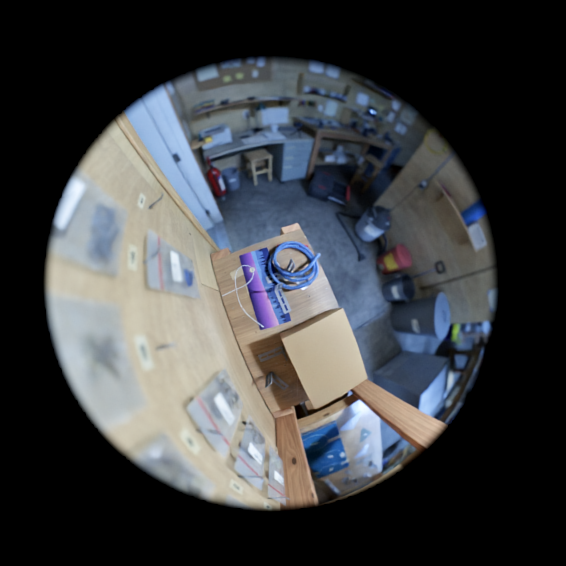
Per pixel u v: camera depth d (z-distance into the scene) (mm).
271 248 578
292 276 552
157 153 501
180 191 937
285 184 1800
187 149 630
